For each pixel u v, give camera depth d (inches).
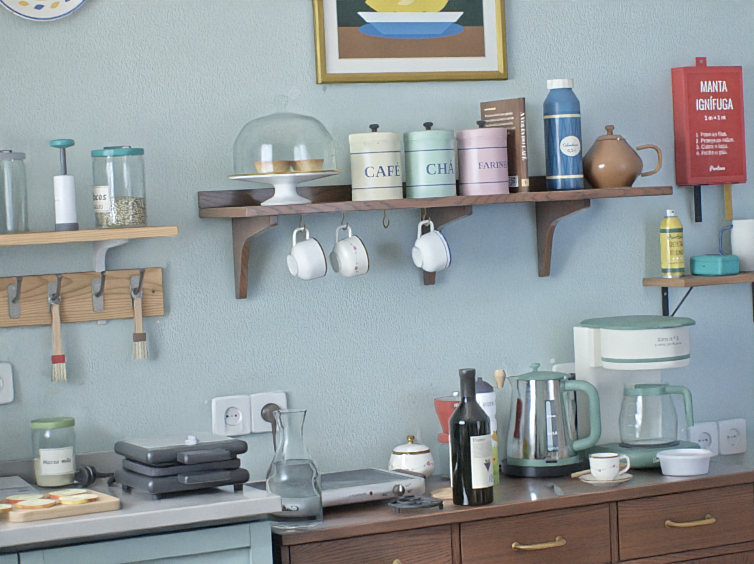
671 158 175.06
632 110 173.06
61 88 149.31
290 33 157.91
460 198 153.98
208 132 154.84
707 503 155.80
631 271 173.31
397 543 143.19
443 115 164.43
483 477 146.56
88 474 144.36
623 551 152.23
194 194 154.40
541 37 168.66
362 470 156.86
